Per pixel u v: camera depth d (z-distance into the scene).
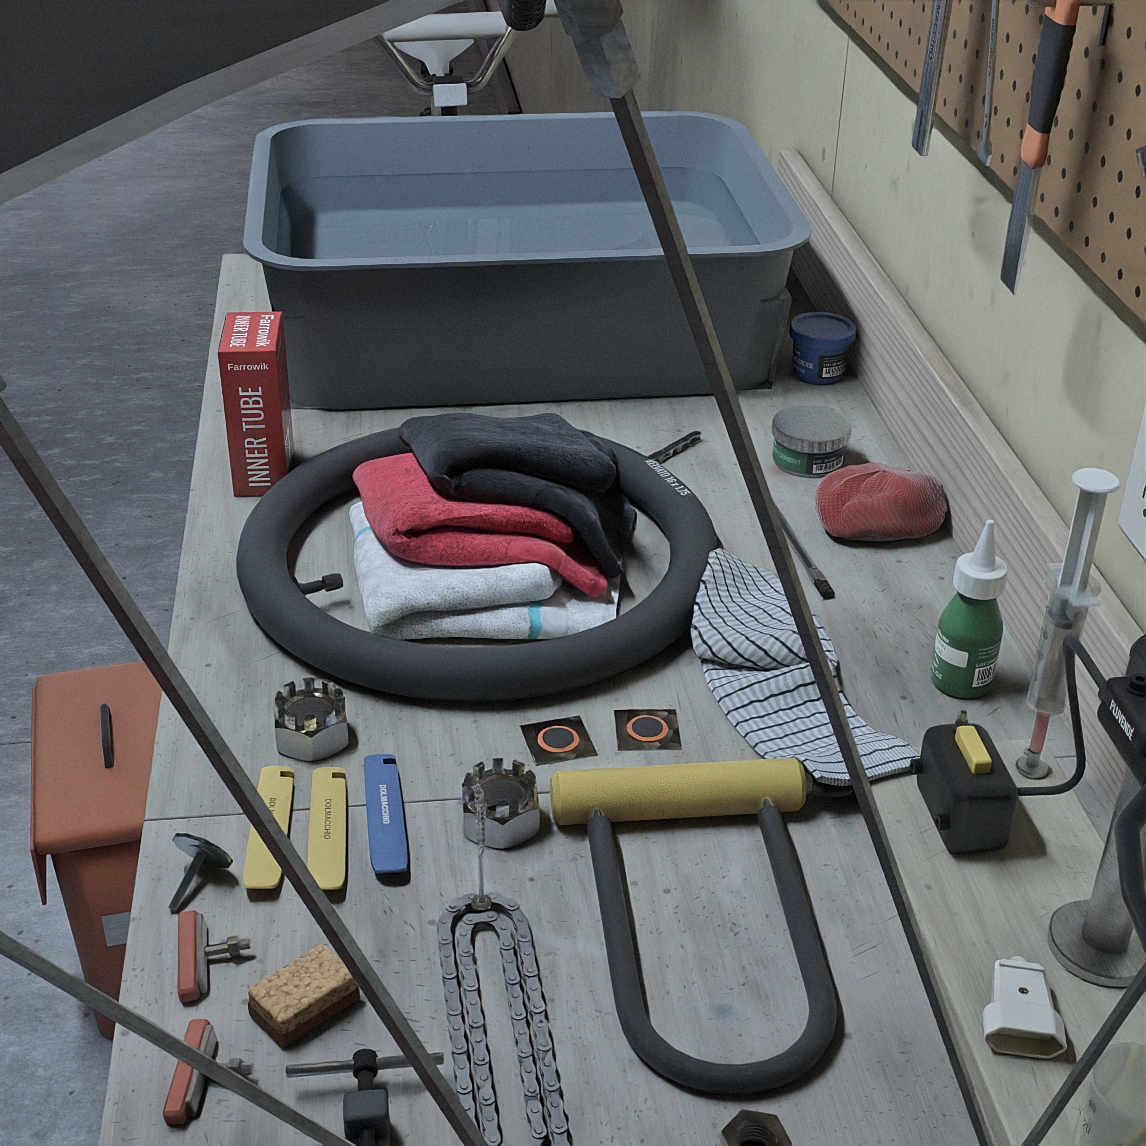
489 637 1.152
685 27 2.328
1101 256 0.988
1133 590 1.025
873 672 1.137
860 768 0.174
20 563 2.868
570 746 1.060
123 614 0.128
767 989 0.892
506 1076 0.840
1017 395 1.193
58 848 1.773
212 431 1.414
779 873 0.942
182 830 0.991
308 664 1.134
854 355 1.522
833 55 1.610
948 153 1.308
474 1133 0.156
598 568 1.214
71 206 4.306
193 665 1.131
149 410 3.355
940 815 0.946
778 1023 0.872
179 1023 0.866
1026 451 1.182
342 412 1.447
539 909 0.940
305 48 0.104
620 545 1.246
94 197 4.363
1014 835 0.973
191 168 4.563
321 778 1.023
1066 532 1.106
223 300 1.644
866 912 0.942
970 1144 0.810
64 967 2.085
